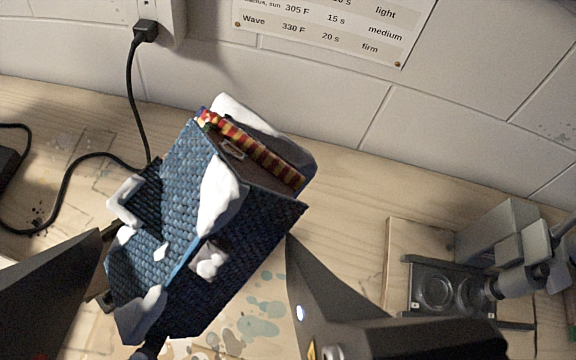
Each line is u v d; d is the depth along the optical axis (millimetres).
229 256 88
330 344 67
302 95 503
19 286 77
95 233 119
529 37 319
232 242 100
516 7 295
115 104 571
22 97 555
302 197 519
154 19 374
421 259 451
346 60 429
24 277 79
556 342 426
